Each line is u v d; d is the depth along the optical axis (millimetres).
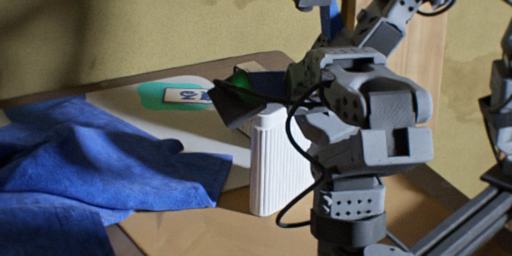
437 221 1139
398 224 1132
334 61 898
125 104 1345
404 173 1223
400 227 1128
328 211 914
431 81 1639
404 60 1600
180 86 1391
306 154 841
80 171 1116
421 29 1591
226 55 1492
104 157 1155
